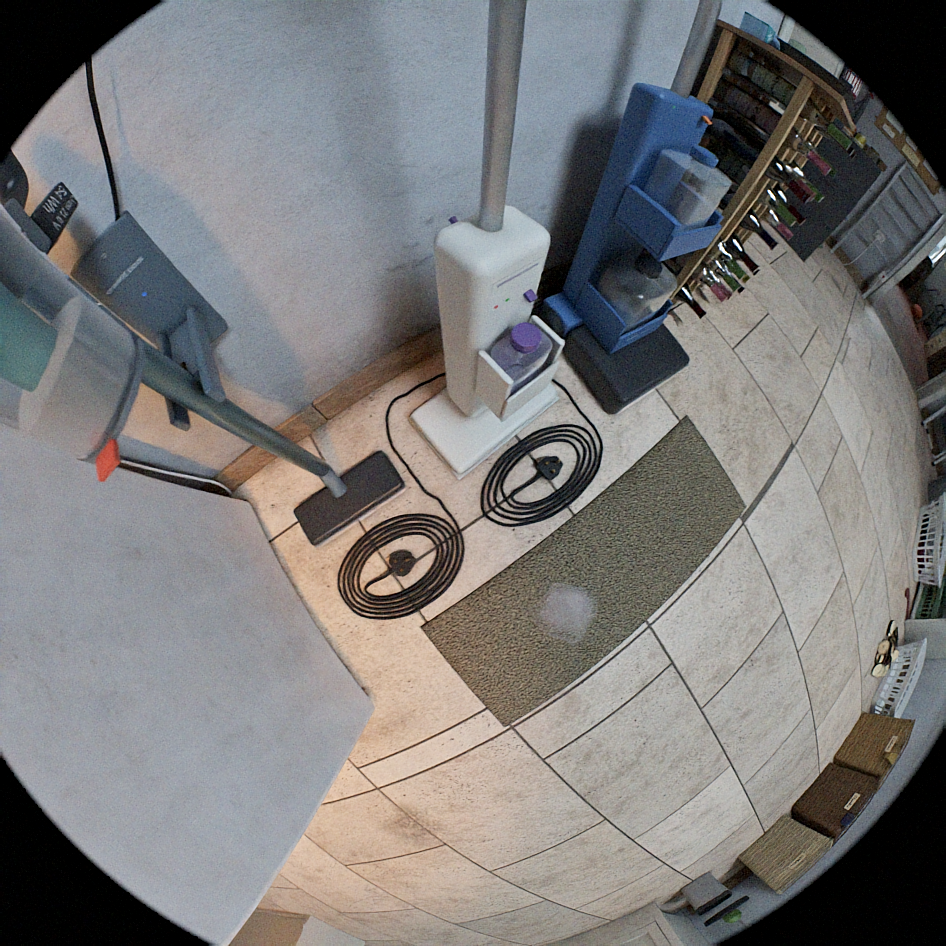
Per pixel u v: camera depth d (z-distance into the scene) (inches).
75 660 4.73
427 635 26.67
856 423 32.11
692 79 7.17
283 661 17.99
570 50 8.29
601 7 4.61
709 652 25.70
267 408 24.16
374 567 28.13
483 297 13.92
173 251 9.50
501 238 12.34
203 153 6.67
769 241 19.28
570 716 24.77
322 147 9.98
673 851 17.25
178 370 9.69
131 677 7.01
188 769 6.13
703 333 34.16
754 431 31.26
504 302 15.23
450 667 26.11
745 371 33.12
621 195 16.78
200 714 9.12
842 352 35.55
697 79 10.22
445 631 26.64
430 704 25.22
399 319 25.62
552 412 31.42
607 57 8.83
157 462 19.07
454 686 25.68
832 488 29.54
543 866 18.76
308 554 28.27
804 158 11.75
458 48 7.34
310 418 28.70
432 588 27.52
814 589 26.44
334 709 18.73
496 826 21.21
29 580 4.20
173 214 8.04
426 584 27.85
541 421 31.21
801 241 38.21
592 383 30.89
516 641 26.43
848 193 18.44
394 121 10.46
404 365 31.21
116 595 8.83
